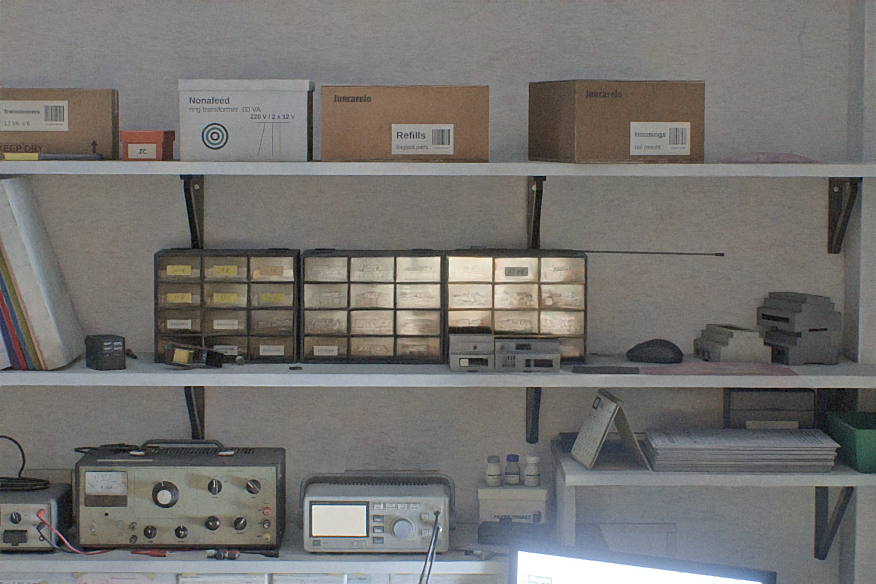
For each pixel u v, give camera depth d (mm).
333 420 4149
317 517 3829
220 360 3868
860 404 4004
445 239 4126
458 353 3824
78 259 4123
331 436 4151
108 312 4131
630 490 4163
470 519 4165
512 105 4109
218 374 3789
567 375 3794
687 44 4103
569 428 4154
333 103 3774
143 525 3859
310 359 3977
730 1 4098
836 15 4102
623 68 4105
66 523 3952
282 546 3912
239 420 4147
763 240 4131
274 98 3778
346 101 3774
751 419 4025
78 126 3845
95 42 4094
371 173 3766
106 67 4097
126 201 4116
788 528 4171
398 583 3812
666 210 4125
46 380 3787
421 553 3854
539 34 4100
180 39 4095
